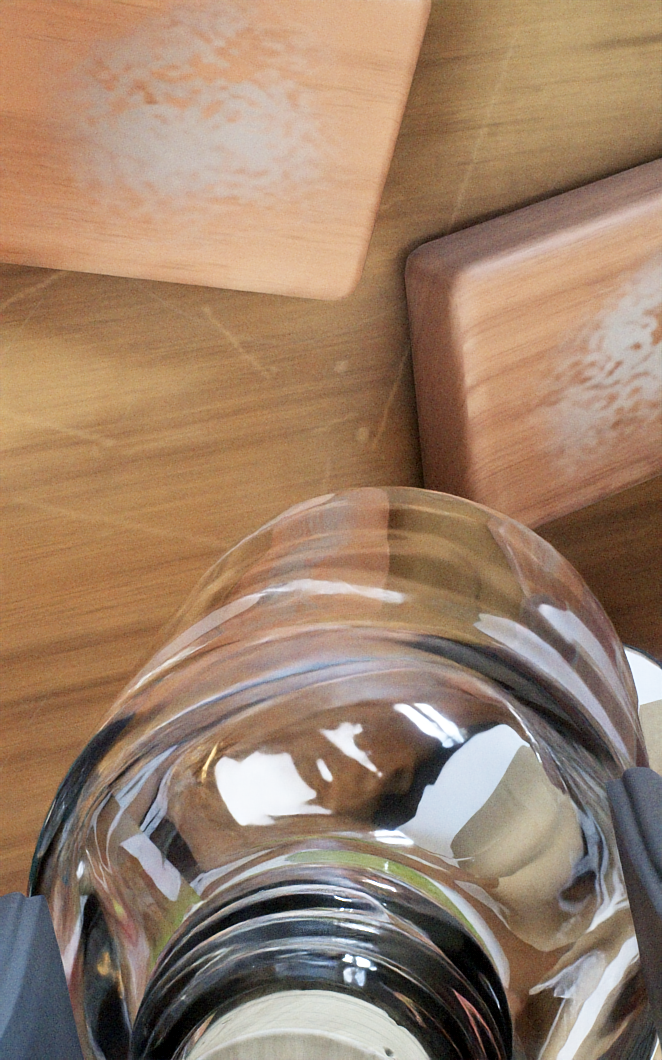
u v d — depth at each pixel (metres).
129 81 0.356
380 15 0.374
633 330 0.419
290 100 0.371
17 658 0.399
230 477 0.409
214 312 0.397
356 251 0.386
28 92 0.348
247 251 0.375
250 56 0.365
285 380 0.408
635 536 0.460
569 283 0.409
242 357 0.403
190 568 0.411
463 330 0.404
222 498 0.410
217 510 0.410
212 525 0.410
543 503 0.422
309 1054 0.134
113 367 0.391
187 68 0.360
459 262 0.403
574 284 0.410
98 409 0.392
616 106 0.425
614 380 0.420
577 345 0.415
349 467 0.421
